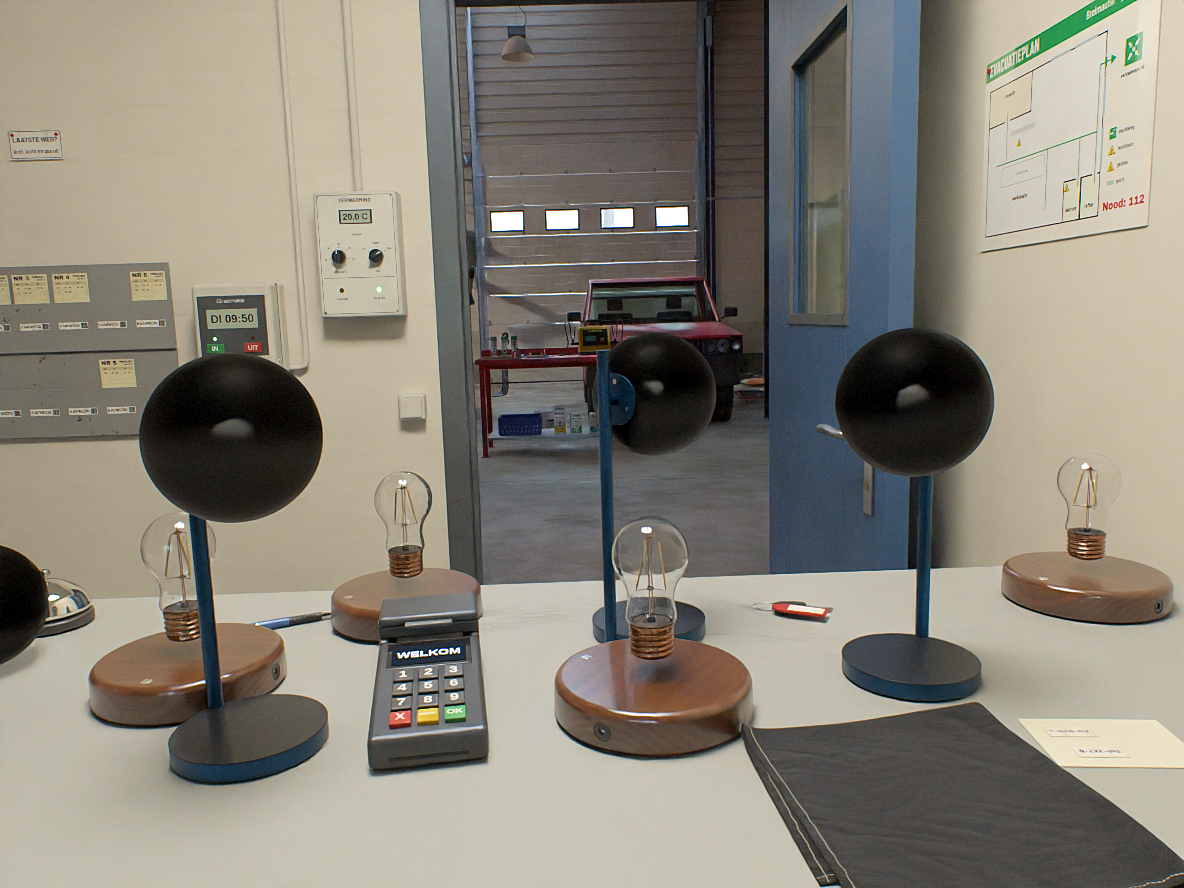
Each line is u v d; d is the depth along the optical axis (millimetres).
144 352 2181
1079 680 723
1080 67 1153
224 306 2065
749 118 16558
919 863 485
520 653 818
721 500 5874
